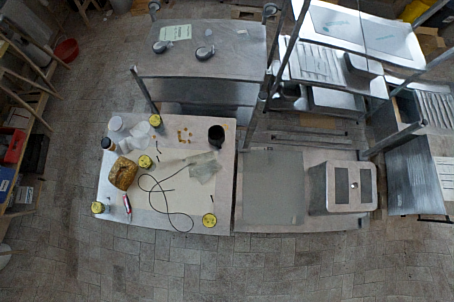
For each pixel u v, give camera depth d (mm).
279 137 1827
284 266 1564
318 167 1577
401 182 1389
